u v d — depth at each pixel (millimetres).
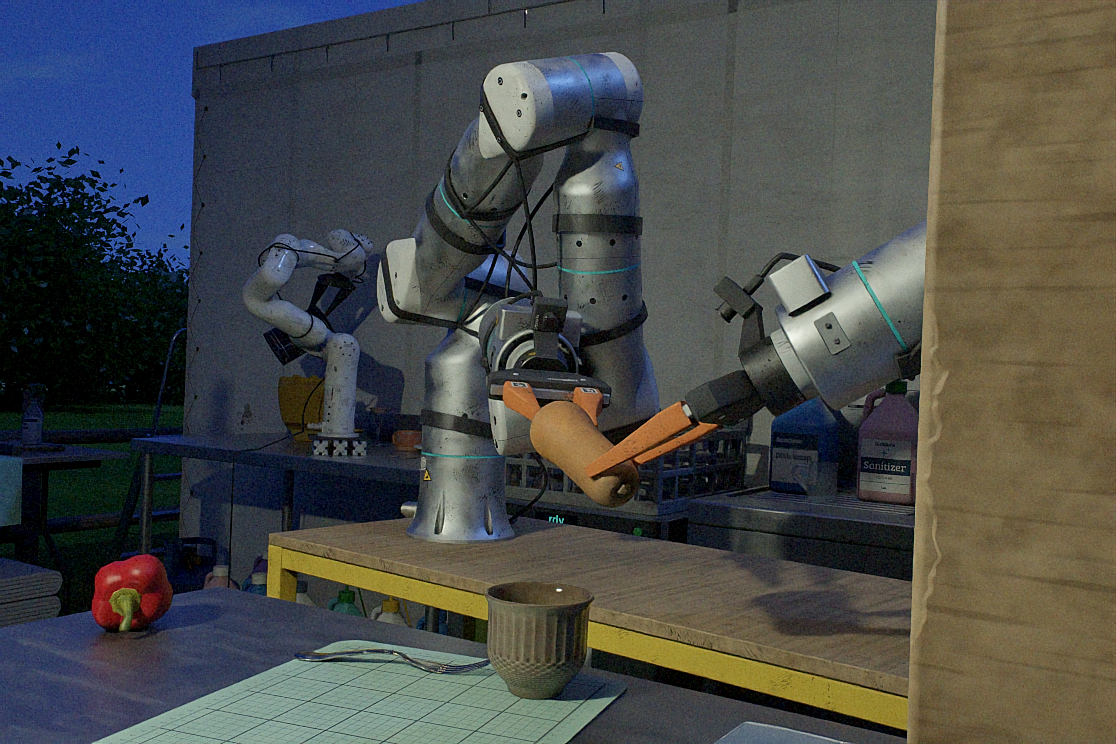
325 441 3050
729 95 3081
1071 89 126
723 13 3099
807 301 808
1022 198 129
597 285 1249
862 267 808
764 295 3013
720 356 3082
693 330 3139
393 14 3823
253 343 4192
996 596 130
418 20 3758
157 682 893
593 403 1064
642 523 2373
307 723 799
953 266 133
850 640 1011
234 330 4244
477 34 3599
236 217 4252
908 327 783
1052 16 127
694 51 3156
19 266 17033
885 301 785
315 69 4022
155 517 5099
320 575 1415
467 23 3632
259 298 3072
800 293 810
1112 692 123
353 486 3879
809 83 2951
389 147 3814
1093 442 124
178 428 5634
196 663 951
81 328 19030
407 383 3743
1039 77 128
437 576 1265
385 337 3807
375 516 3816
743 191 3054
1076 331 125
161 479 5046
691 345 3140
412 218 3745
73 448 4439
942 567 133
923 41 2788
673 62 3192
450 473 1483
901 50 2821
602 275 1245
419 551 1393
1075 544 125
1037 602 127
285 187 4104
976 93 132
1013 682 128
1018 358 129
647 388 1318
